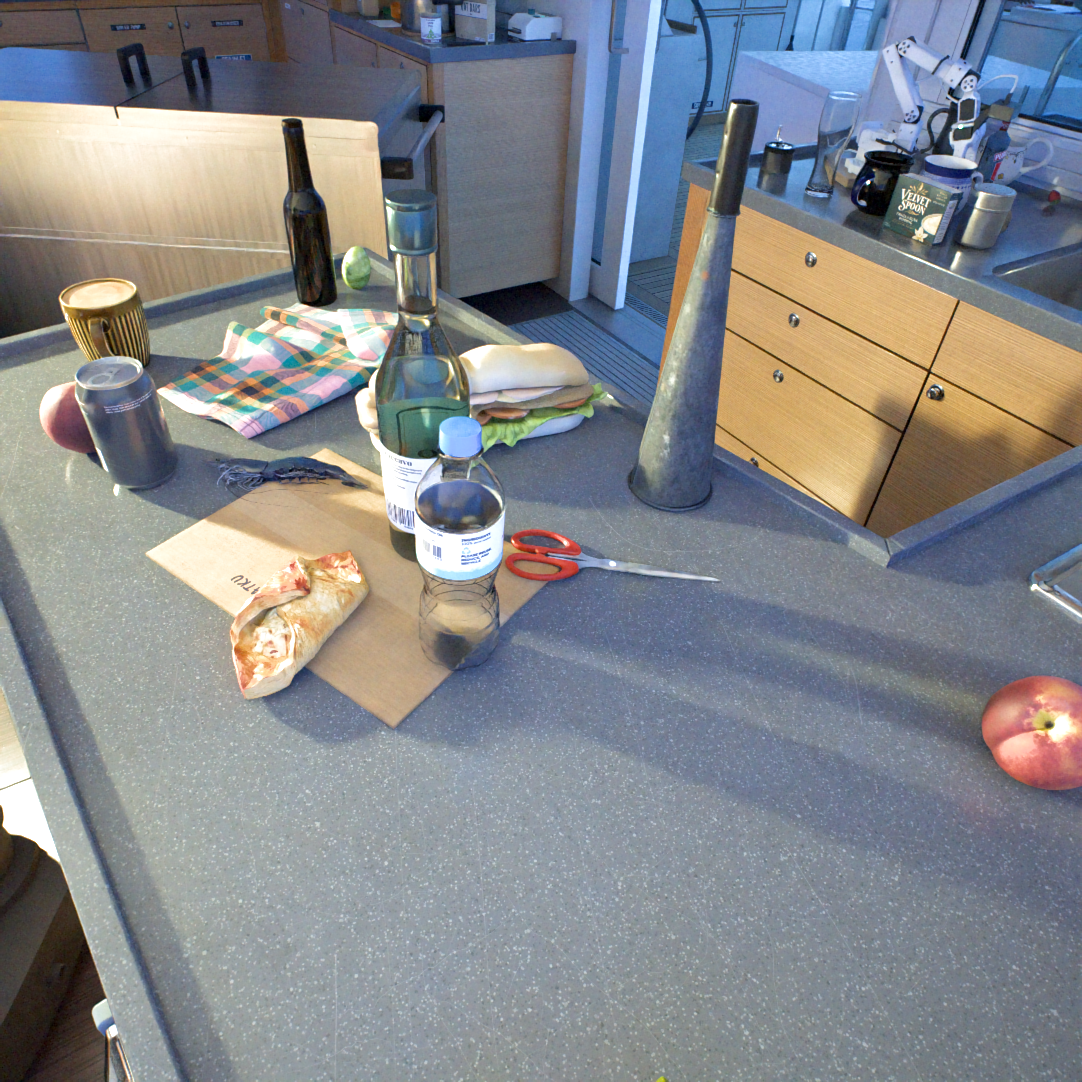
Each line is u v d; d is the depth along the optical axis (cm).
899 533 72.1
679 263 175.5
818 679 60.5
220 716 55.8
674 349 68.0
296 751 53.9
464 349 99.2
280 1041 40.7
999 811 52.4
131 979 41.3
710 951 44.9
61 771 50.3
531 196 300.1
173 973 42.9
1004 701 52.8
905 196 135.3
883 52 146.3
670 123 330.6
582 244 314.6
